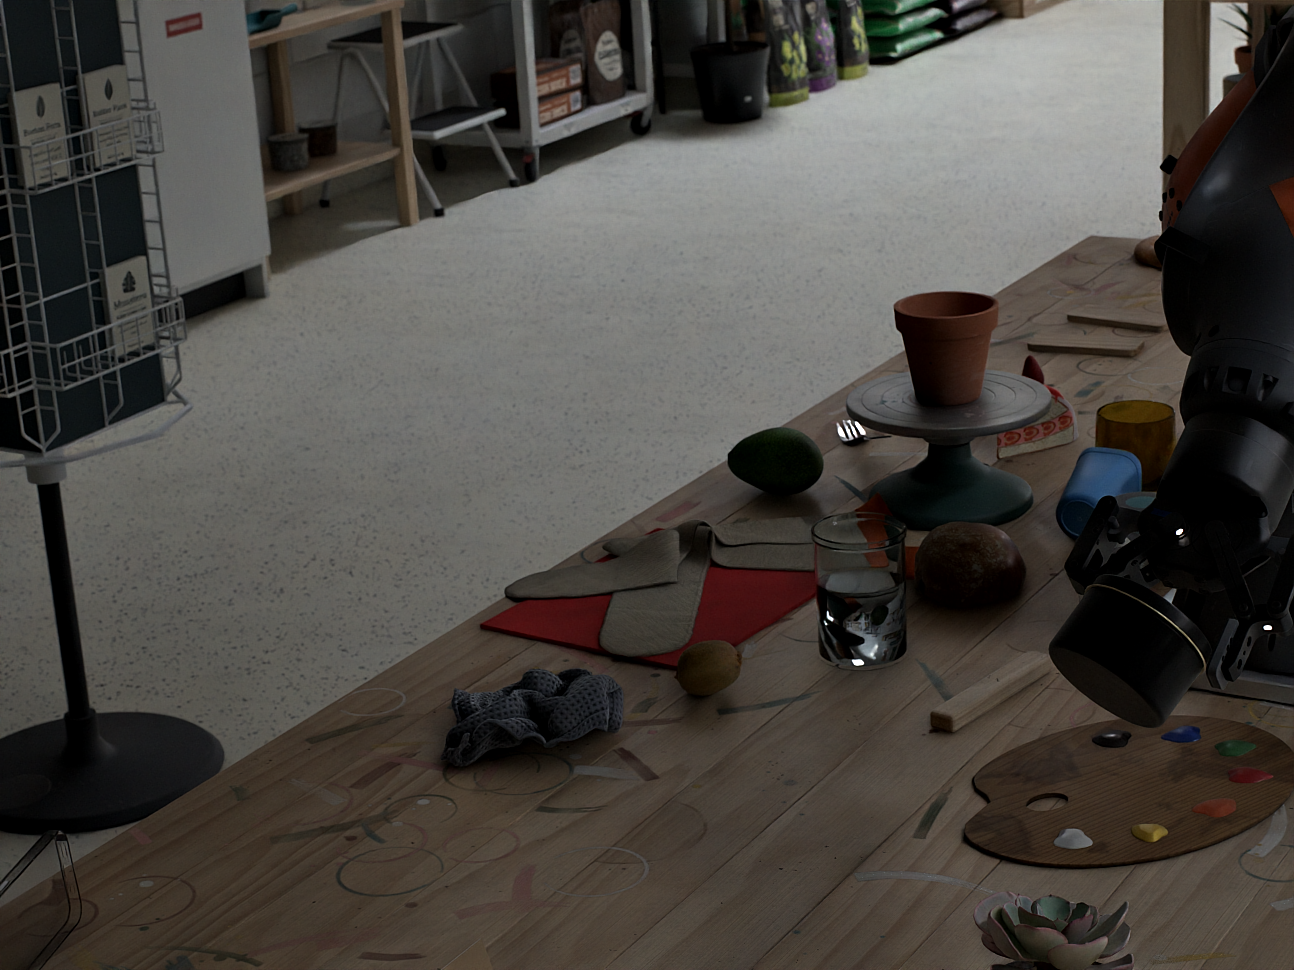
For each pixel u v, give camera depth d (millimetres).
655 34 8551
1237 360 1612
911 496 2589
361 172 7829
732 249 6845
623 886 1904
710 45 8538
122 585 4746
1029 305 3318
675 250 6870
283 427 5597
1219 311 1647
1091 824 1945
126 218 3719
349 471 5289
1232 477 1583
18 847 3759
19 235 3526
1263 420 1608
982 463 2623
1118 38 9474
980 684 2168
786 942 1813
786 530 2580
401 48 7179
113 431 5641
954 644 2294
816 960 1787
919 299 2606
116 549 4930
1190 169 2081
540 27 8569
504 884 1918
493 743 2103
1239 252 1649
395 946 1839
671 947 1815
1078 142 7842
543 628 2373
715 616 2376
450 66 7687
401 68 7190
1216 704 2144
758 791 2040
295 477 5273
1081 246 3585
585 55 8821
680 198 7442
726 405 5563
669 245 6926
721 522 2624
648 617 2374
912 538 2549
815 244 6844
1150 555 1601
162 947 1858
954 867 1903
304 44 7535
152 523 5058
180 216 6299
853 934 1818
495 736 2099
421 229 7265
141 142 3776
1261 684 2140
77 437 3685
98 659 4417
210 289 6549
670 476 5144
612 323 6230
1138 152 7664
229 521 5043
